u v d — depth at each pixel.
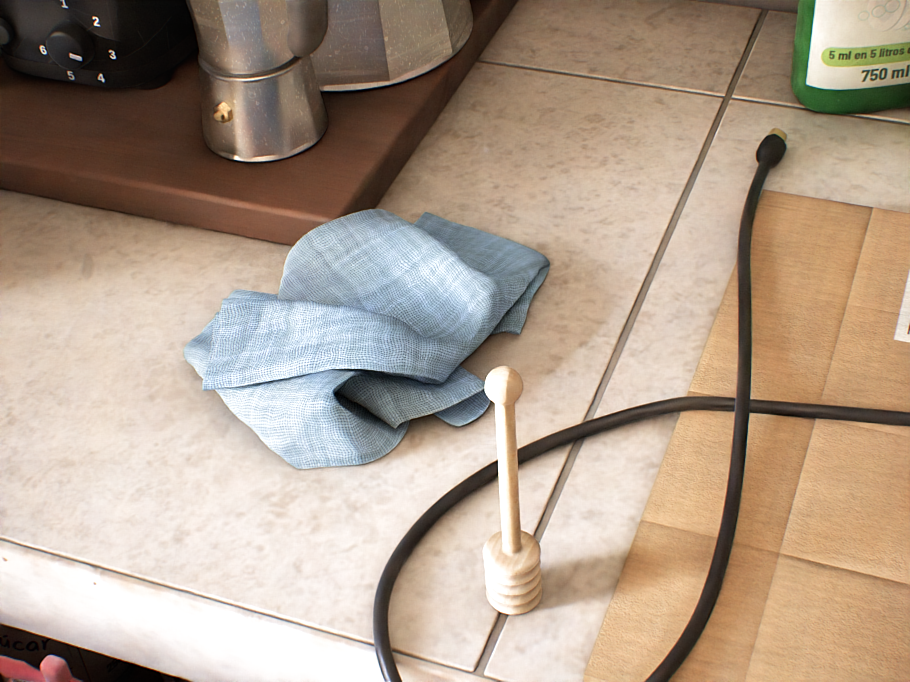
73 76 0.758
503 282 0.626
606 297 0.649
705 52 0.803
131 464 0.587
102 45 0.739
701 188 0.708
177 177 0.702
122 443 0.597
